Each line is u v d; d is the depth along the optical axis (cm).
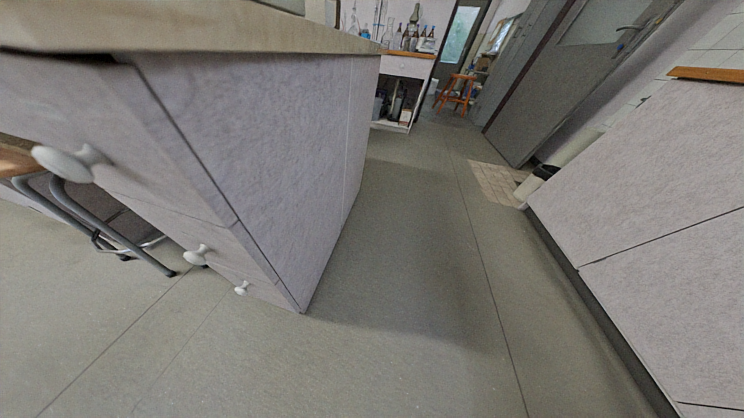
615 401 57.1
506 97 222.2
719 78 56.1
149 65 10.1
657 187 64.7
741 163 49.9
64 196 45.3
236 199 19.4
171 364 54.8
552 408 54.7
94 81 9.2
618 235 71.6
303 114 27.7
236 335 61.5
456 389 56.1
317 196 44.8
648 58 120.0
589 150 90.8
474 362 61.5
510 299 79.1
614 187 76.9
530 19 206.9
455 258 92.7
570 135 160.7
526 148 168.7
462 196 135.0
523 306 77.3
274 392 52.4
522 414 53.3
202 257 27.4
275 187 25.9
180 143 12.9
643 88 118.0
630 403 57.0
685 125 61.9
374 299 74.2
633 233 67.6
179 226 24.9
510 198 139.0
